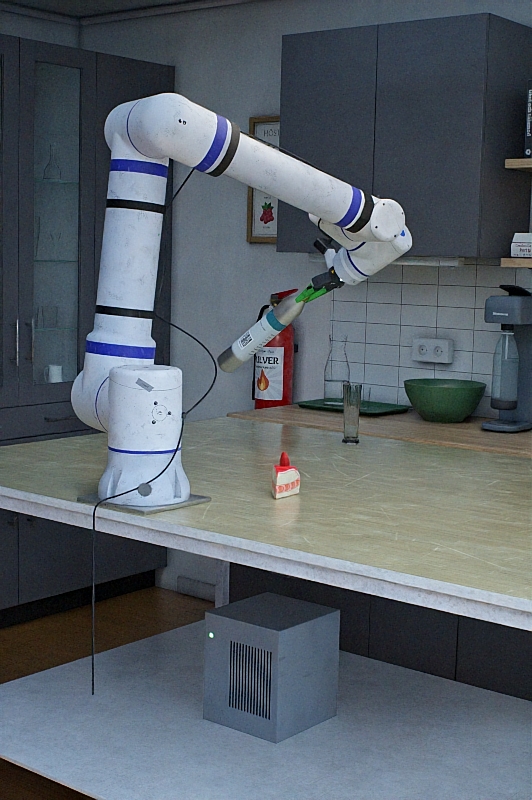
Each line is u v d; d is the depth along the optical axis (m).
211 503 2.667
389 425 3.982
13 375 4.502
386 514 2.598
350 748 3.037
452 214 3.860
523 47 3.930
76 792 3.265
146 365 2.681
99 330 2.740
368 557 2.223
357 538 2.371
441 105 3.853
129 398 2.569
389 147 3.986
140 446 2.577
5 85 4.345
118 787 2.781
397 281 4.412
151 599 5.107
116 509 2.580
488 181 3.831
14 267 4.458
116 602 5.050
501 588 2.034
